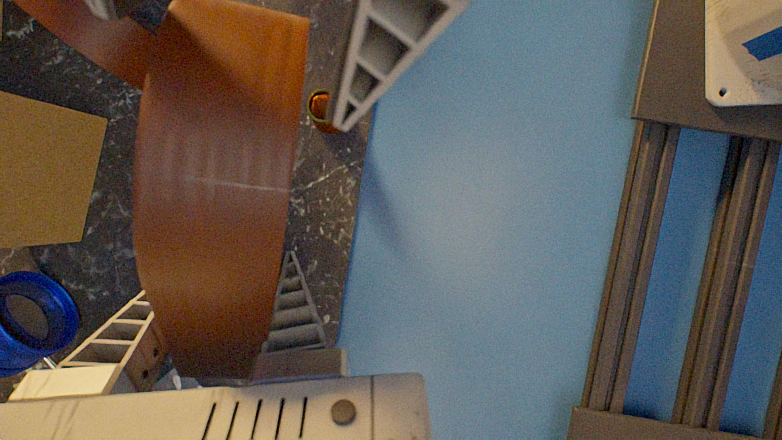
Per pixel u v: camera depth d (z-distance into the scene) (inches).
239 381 12.54
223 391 4.30
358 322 12.41
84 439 3.93
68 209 11.70
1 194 9.89
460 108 11.95
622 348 11.51
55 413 4.16
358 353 12.47
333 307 12.32
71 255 12.45
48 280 12.13
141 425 4.03
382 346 12.43
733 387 12.22
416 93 11.96
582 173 11.97
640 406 12.33
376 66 2.94
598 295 12.17
